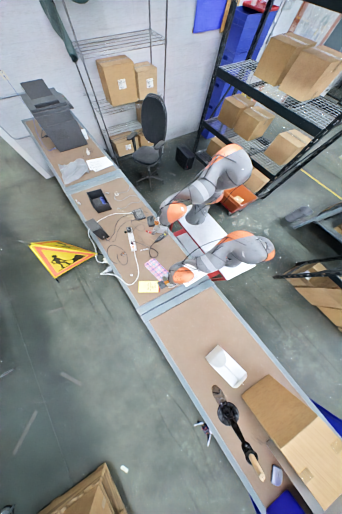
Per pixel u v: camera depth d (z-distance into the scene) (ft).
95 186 4.743
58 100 4.054
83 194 4.621
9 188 8.249
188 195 2.177
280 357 5.622
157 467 4.540
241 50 6.312
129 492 4.350
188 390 2.946
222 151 1.865
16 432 4.759
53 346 5.616
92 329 5.844
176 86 7.377
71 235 7.287
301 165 6.057
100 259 6.876
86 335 5.766
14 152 9.259
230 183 2.110
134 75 5.631
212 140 7.843
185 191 2.167
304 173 9.067
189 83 7.521
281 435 2.074
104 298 6.266
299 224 7.753
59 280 6.499
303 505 2.437
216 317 3.429
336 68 3.918
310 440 1.988
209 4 5.452
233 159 1.835
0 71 4.719
